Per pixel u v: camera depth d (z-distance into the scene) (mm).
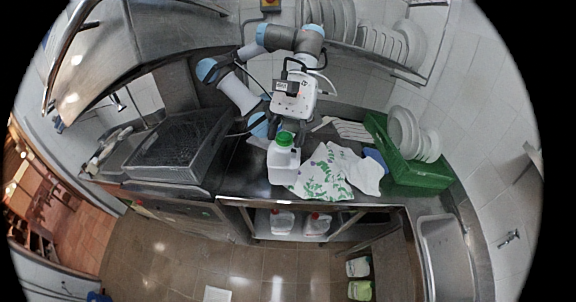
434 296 306
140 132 850
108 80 108
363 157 574
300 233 1021
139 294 773
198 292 908
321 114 823
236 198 447
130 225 1229
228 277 1014
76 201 1365
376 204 417
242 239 879
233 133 690
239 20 382
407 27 185
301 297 910
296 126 719
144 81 613
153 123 915
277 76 675
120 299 662
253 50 311
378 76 548
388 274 415
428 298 190
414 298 232
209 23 223
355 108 743
